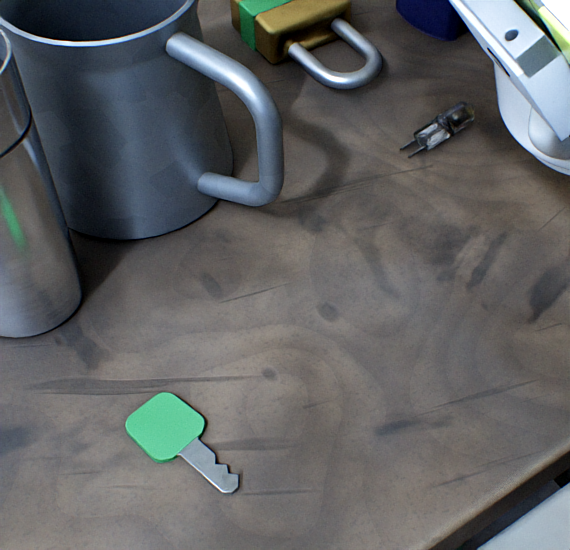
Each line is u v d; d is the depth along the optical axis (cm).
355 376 36.4
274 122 34.3
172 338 37.2
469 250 40.6
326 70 45.5
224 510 32.8
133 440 34.4
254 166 43.4
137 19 40.6
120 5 40.0
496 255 40.5
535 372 36.8
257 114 34.0
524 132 32.3
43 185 32.7
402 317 38.2
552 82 19.8
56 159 37.5
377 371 36.6
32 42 32.9
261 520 32.6
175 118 36.9
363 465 34.0
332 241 40.7
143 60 34.3
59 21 39.4
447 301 38.8
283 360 36.7
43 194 32.9
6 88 29.0
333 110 46.0
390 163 43.8
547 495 95.4
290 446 34.4
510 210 42.1
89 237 40.4
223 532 32.3
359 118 45.7
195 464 33.6
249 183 38.4
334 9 47.7
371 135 44.9
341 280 39.3
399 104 46.4
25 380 35.8
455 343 37.5
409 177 43.2
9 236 32.5
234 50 48.6
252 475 33.6
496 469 34.1
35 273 34.5
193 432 34.3
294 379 36.2
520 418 35.4
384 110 46.1
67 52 33.0
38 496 32.9
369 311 38.4
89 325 37.5
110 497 32.9
